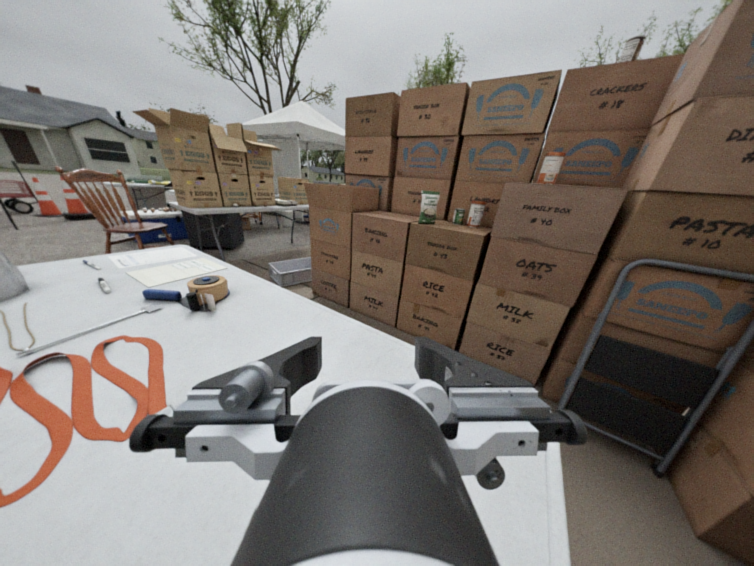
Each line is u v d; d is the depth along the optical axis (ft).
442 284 5.466
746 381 2.994
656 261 3.295
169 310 2.391
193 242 11.421
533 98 4.685
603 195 3.580
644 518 3.111
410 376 1.827
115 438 1.257
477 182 5.660
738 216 2.881
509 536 1.025
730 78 2.647
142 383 1.578
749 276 2.915
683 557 2.803
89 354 1.778
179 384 1.596
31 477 1.085
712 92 2.733
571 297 4.204
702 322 3.285
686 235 3.145
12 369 1.606
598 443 4.008
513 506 1.124
